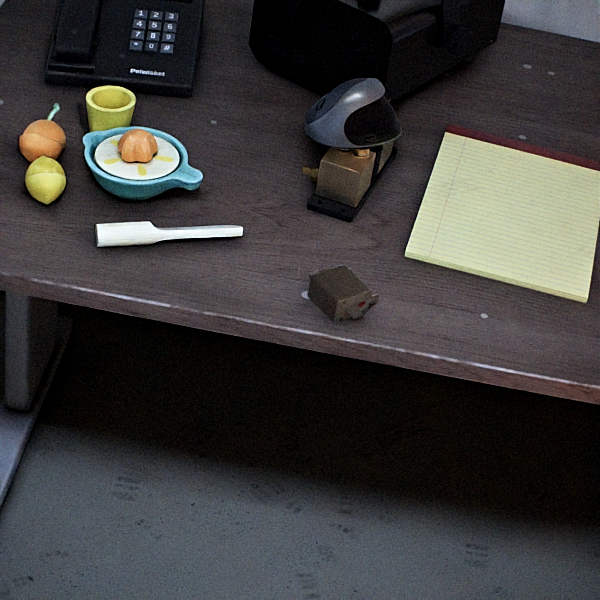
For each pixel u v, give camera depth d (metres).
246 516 2.320
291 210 1.711
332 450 2.462
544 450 2.526
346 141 1.692
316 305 1.580
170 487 2.348
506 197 1.777
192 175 1.656
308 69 1.898
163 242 1.632
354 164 1.699
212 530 2.287
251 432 2.471
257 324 1.547
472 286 1.642
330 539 2.304
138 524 2.277
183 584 2.194
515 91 2.003
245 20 2.062
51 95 1.843
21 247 1.593
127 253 1.609
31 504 2.278
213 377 2.566
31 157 1.694
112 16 1.921
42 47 1.936
